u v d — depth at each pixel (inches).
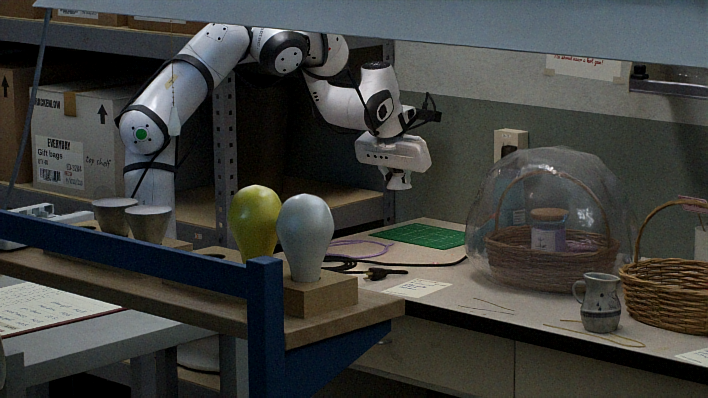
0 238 73.12
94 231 68.97
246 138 172.30
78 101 174.74
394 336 146.97
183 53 147.38
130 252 67.27
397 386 174.76
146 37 164.49
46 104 178.09
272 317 62.41
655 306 134.19
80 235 69.29
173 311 67.22
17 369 85.82
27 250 76.22
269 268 61.97
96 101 172.95
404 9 67.69
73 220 78.24
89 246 69.00
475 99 168.41
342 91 161.91
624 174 157.82
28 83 183.29
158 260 66.18
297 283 65.77
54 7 80.76
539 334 134.64
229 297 67.54
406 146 165.24
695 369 125.26
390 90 162.79
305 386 64.78
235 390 97.27
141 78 185.36
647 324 135.54
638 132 156.07
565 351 133.15
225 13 73.51
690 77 151.47
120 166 173.15
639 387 130.36
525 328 135.50
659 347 129.55
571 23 62.30
